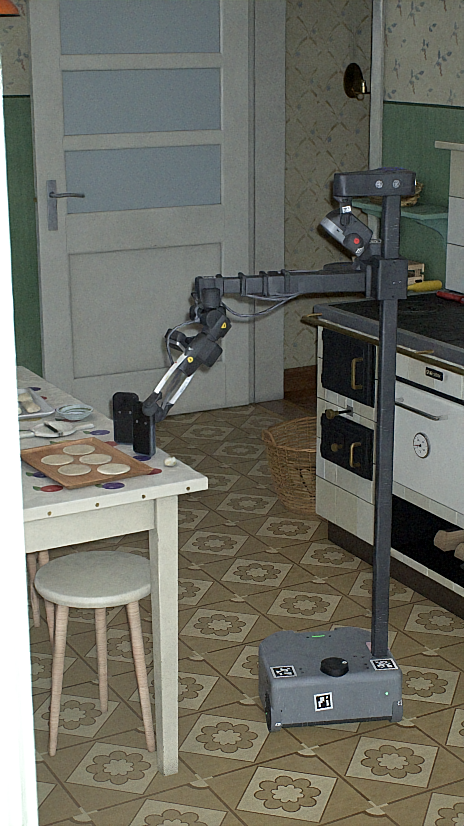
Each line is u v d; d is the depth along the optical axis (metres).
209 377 6.297
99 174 5.837
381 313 3.282
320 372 4.566
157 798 3.169
